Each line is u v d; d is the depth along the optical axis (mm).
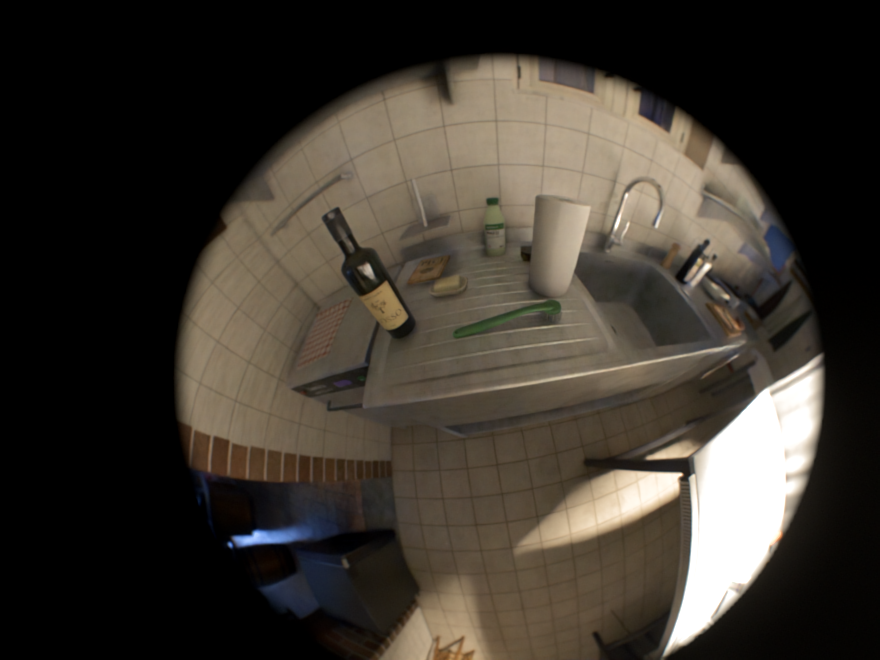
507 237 525
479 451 1072
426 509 900
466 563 728
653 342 658
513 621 467
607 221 451
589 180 308
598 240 531
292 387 338
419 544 779
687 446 918
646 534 683
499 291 413
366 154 140
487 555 757
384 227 388
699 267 385
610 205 383
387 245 454
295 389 353
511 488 960
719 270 498
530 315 371
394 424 938
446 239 494
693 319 408
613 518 798
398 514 871
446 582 646
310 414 485
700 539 141
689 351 309
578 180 315
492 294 406
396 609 330
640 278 613
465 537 818
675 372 491
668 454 926
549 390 368
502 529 841
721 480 197
